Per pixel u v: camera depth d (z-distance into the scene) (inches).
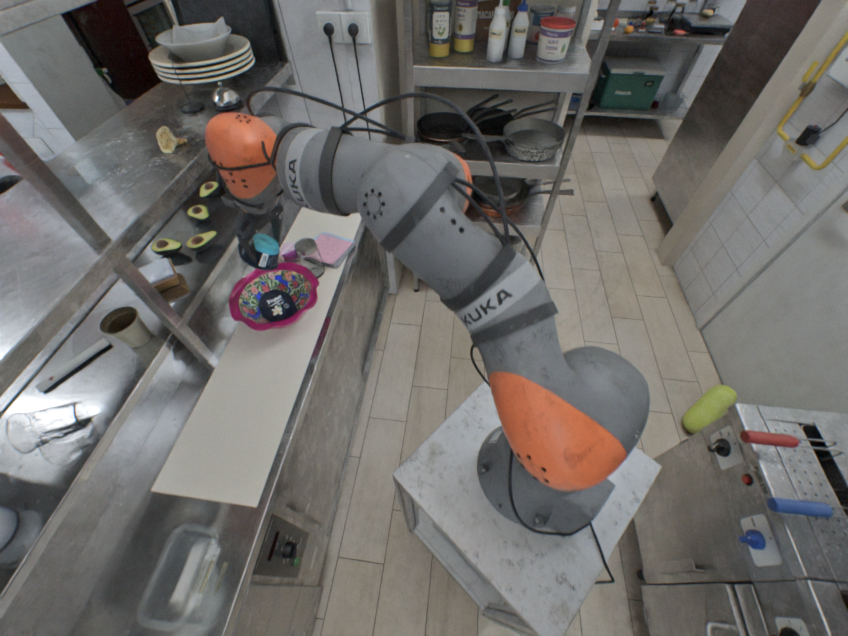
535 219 75.33
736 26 83.49
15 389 34.58
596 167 131.28
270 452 35.70
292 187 23.29
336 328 50.94
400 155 18.20
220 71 43.55
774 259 67.66
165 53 45.46
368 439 71.51
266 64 52.01
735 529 36.94
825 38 58.28
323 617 54.82
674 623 43.33
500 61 54.75
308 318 45.87
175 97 45.89
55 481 29.52
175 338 39.22
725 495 38.69
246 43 46.20
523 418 19.04
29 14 20.94
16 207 31.80
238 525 31.88
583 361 20.41
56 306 24.97
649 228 110.05
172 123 41.37
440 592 56.58
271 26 48.60
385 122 63.11
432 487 32.51
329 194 22.43
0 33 19.72
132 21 125.79
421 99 72.36
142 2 129.03
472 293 19.22
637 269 99.40
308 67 54.65
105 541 31.15
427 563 58.94
